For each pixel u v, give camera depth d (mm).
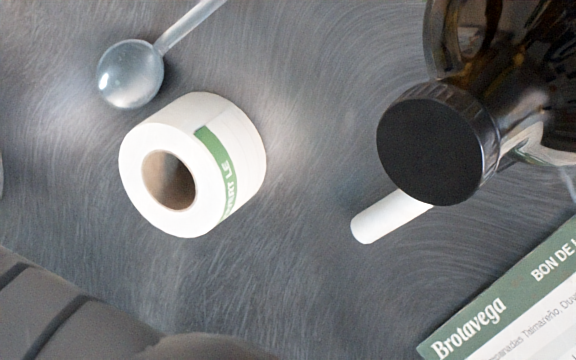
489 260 714
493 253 710
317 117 745
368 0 691
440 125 430
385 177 734
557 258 681
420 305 756
